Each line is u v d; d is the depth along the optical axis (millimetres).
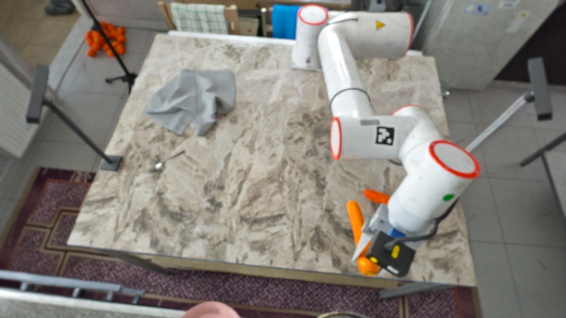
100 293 1673
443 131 1180
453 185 430
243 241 965
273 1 1775
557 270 1784
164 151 1113
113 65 2489
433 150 447
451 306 1679
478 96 2412
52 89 2318
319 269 929
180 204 1018
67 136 2158
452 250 963
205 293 1688
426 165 447
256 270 1542
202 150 1118
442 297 1700
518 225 1913
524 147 2193
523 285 1741
